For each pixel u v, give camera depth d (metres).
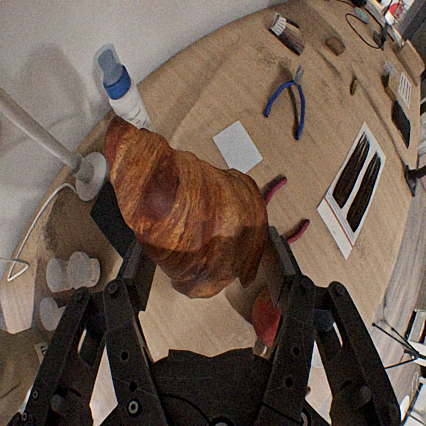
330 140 0.287
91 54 0.195
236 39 0.335
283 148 0.280
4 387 0.075
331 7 0.418
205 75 0.310
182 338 0.226
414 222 1.168
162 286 0.240
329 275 0.241
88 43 0.179
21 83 0.124
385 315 1.008
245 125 0.288
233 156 0.276
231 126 0.286
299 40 0.345
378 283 0.235
